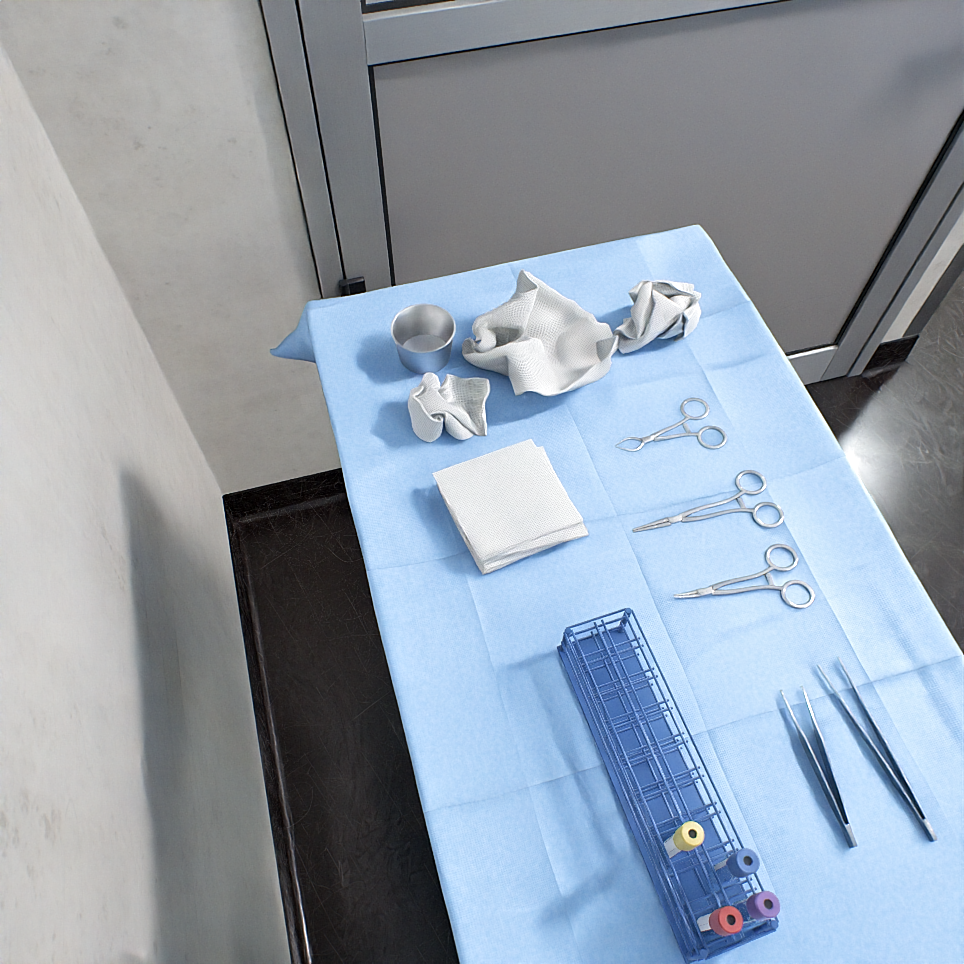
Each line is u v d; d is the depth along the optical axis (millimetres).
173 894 864
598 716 629
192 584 1315
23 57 986
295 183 1232
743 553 751
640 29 1187
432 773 640
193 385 1527
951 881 614
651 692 680
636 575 739
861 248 1752
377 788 1622
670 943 592
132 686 892
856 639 710
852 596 730
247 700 1553
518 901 603
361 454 793
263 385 1580
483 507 747
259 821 1396
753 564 746
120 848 748
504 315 827
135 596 984
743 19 1220
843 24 1275
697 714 675
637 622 668
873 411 2103
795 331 1944
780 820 634
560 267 928
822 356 2045
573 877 612
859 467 2016
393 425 818
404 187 1300
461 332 882
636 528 761
